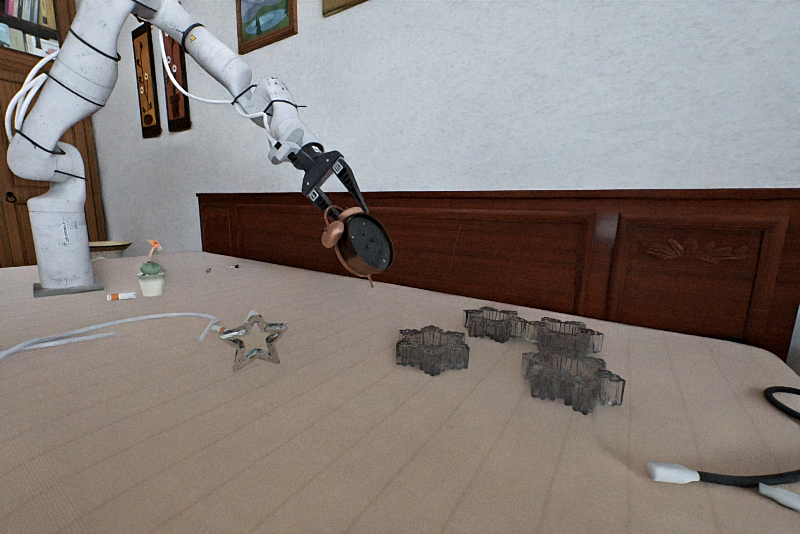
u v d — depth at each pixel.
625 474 0.281
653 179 0.683
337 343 0.536
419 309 0.726
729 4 0.593
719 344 0.562
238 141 1.421
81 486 0.255
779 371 0.476
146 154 1.902
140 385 0.397
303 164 0.671
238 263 1.231
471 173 0.889
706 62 0.619
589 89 0.722
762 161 0.597
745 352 0.533
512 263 0.812
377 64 1.001
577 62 0.728
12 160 0.713
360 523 0.231
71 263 0.785
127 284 0.885
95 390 0.384
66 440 0.303
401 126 0.985
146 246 2.068
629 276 0.686
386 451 0.300
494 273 0.840
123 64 1.909
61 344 0.504
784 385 0.436
